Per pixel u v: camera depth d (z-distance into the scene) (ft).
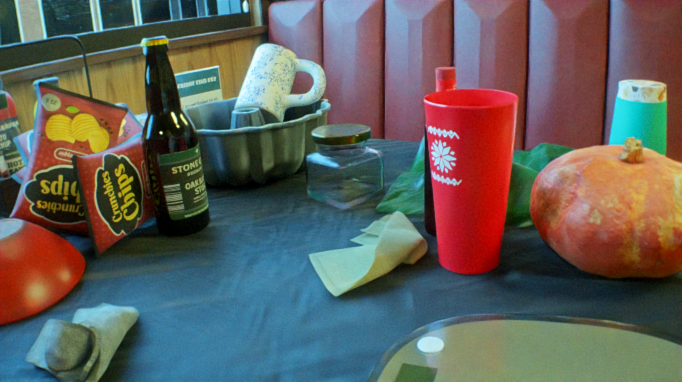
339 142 2.096
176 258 1.833
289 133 2.380
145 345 1.343
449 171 1.476
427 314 1.403
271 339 1.348
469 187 1.465
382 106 4.542
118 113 2.068
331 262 1.715
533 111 3.899
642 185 1.341
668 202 1.287
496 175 1.456
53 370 1.192
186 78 3.082
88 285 1.673
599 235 1.348
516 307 1.391
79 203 1.931
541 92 3.821
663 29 3.284
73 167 1.738
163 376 1.218
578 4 3.550
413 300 1.476
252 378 1.201
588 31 3.554
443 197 1.529
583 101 3.671
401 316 1.406
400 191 2.264
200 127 2.920
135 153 1.970
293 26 4.743
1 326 1.441
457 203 1.500
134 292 1.617
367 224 1.999
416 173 2.487
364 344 1.301
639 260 1.324
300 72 4.807
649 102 1.996
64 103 1.884
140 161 1.989
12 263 1.515
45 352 1.169
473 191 1.467
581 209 1.386
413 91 4.309
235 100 3.052
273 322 1.422
